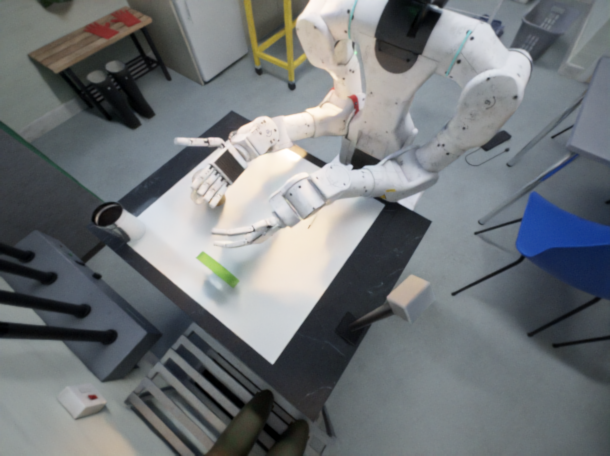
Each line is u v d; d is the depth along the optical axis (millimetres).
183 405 1121
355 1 542
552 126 1568
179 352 1341
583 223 1192
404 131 788
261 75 2325
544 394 1283
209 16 1929
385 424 1221
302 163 894
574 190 1824
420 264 1569
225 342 645
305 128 804
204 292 697
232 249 752
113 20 1863
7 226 1125
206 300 688
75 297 998
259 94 2214
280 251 751
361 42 588
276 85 2268
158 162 1879
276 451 708
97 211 685
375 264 739
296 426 760
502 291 1504
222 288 702
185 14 1786
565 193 1812
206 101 2167
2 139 966
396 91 640
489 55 486
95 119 2058
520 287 1516
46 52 1697
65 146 1932
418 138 2019
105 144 1947
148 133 2001
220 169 650
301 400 594
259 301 688
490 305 1468
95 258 1556
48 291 1006
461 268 1561
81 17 1816
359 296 699
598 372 1329
